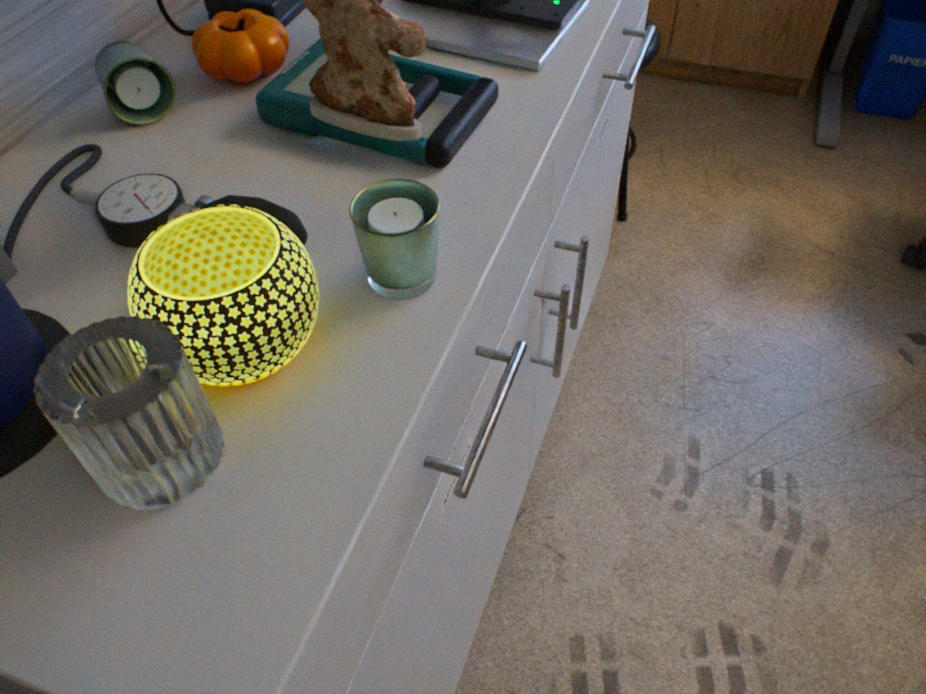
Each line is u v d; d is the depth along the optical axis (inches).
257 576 16.51
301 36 32.87
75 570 16.70
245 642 15.57
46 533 17.31
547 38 31.37
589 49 31.55
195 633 15.72
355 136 26.49
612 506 55.91
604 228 60.34
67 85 29.52
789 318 68.00
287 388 19.96
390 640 25.86
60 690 15.02
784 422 60.53
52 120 28.85
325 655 19.53
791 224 76.53
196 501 17.78
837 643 49.00
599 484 57.17
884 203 78.40
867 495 56.04
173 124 28.48
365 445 18.72
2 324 17.68
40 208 25.28
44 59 28.23
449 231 24.03
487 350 27.18
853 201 78.73
